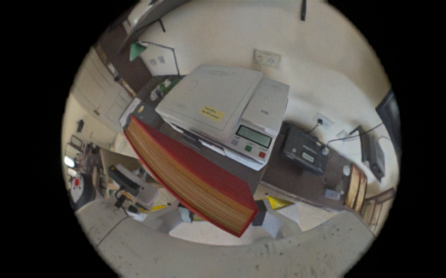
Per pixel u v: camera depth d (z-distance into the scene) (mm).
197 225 395
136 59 504
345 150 463
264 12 145
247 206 57
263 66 396
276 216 57
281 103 290
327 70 223
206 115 270
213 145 352
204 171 89
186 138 383
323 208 670
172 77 678
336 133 436
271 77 431
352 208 303
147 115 503
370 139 179
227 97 288
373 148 151
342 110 304
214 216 59
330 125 424
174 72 697
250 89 293
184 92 324
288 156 491
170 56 521
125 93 977
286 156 504
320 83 296
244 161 313
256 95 309
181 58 524
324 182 463
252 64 414
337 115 349
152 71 770
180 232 380
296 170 520
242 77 322
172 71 691
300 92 409
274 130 233
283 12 114
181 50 453
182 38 357
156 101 578
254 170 358
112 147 1388
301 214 829
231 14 191
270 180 521
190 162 89
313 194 452
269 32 226
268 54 320
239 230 55
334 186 436
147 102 600
